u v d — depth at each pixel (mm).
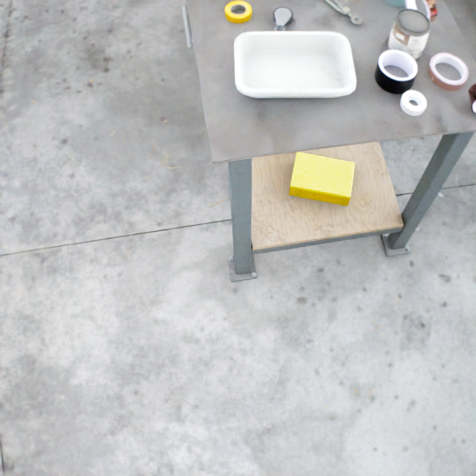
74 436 1766
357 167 1871
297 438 1749
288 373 1833
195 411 1794
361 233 1800
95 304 1941
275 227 1795
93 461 1733
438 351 1840
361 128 1201
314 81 1249
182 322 1910
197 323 1907
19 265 2004
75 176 2138
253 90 1185
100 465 1727
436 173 1470
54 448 1749
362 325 1887
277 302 1928
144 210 2073
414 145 2152
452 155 1384
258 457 1730
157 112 2238
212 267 1982
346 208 1814
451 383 1794
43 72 2349
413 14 1210
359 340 1867
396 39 1232
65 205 2092
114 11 2475
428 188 1549
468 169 2106
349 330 1882
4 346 1888
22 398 1816
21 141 2212
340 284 1945
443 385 1793
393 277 1948
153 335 1895
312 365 1841
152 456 1738
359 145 1903
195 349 1873
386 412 1769
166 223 2051
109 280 1974
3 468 1724
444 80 1220
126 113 2242
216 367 1848
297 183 1778
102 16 2466
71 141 2201
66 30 2443
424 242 1995
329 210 1813
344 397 1795
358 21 1310
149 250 2013
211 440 1755
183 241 2022
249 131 1204
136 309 1931
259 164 1884
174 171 2132
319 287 1943
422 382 1801
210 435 1762
